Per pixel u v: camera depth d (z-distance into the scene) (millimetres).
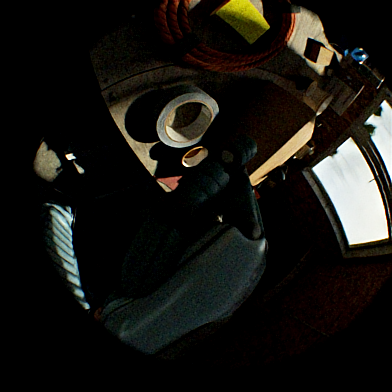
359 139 380
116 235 2651
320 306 341
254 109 229
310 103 285
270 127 216
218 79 148
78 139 271
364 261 327
